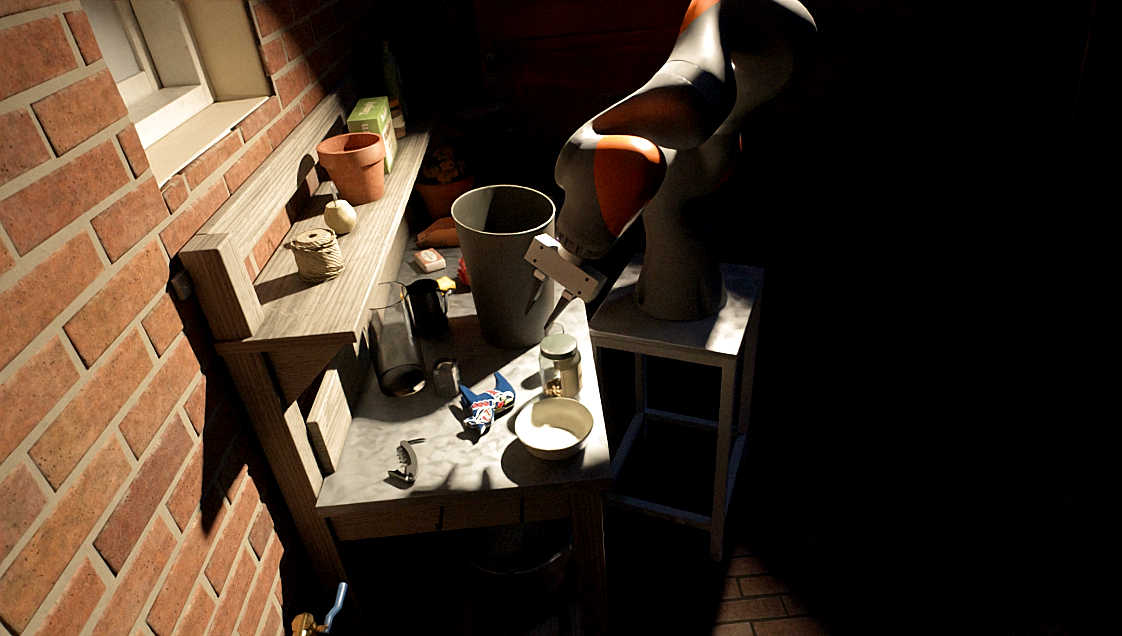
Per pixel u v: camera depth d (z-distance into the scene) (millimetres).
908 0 3095
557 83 3271
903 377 2640
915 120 3152
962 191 3647
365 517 1184
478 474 1152
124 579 727
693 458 2343
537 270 1134
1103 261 3078
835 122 3384
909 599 1841
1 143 613
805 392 2599
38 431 629
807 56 1115
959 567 1916
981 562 1925
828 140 3431
